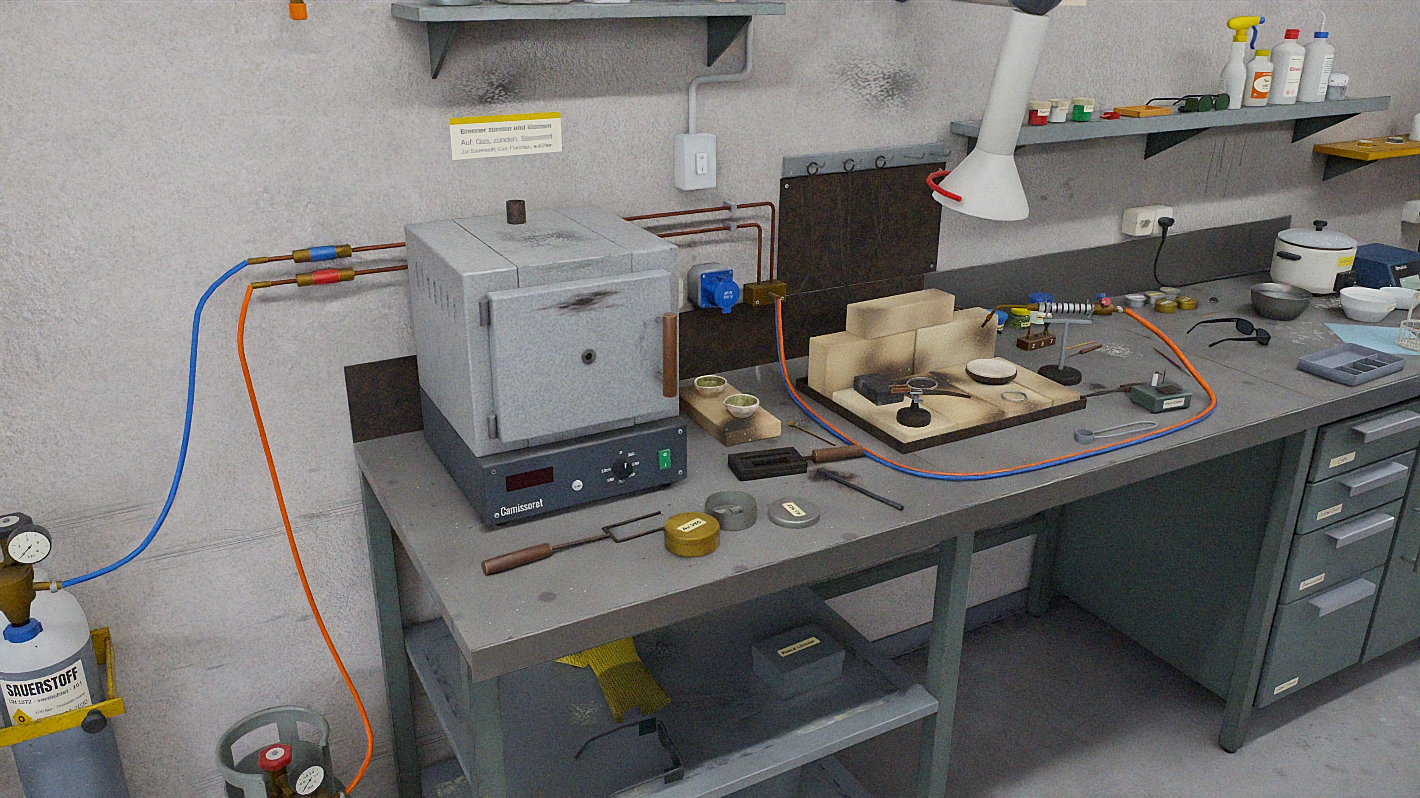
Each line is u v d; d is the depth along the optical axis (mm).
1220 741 2509
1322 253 2746
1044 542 2912
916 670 2781
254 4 1624
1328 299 2787
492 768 1461
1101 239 2702
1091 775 2430
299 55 1677
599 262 1595
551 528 1642
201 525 1843
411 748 2129
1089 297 2740
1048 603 3075
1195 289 2859
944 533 1715
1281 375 2275
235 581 1905
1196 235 2865
